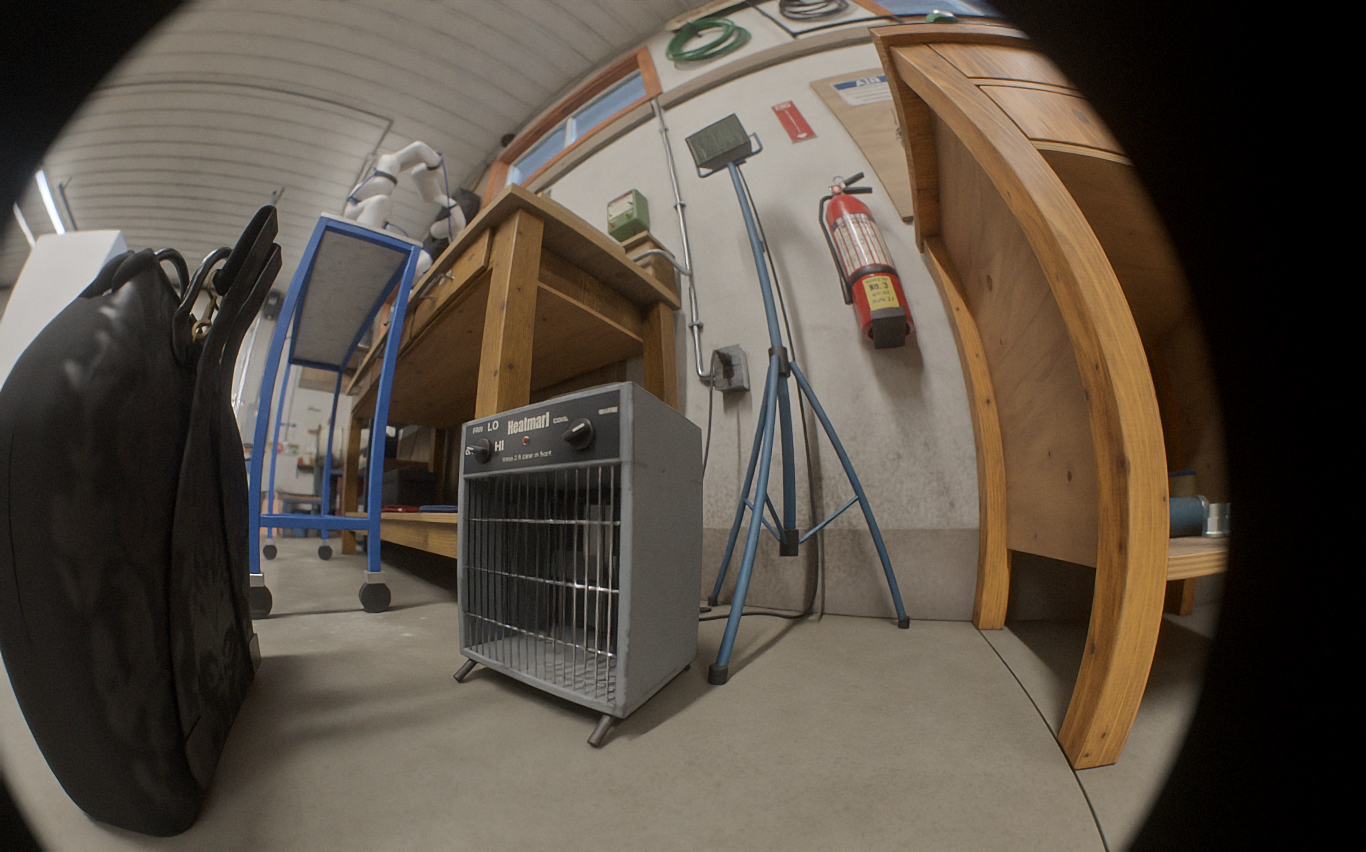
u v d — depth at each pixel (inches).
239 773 5.75
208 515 8.14
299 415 175.40
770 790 8.05
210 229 78.23
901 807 5.31
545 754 10.94
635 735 12.30
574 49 49.07
